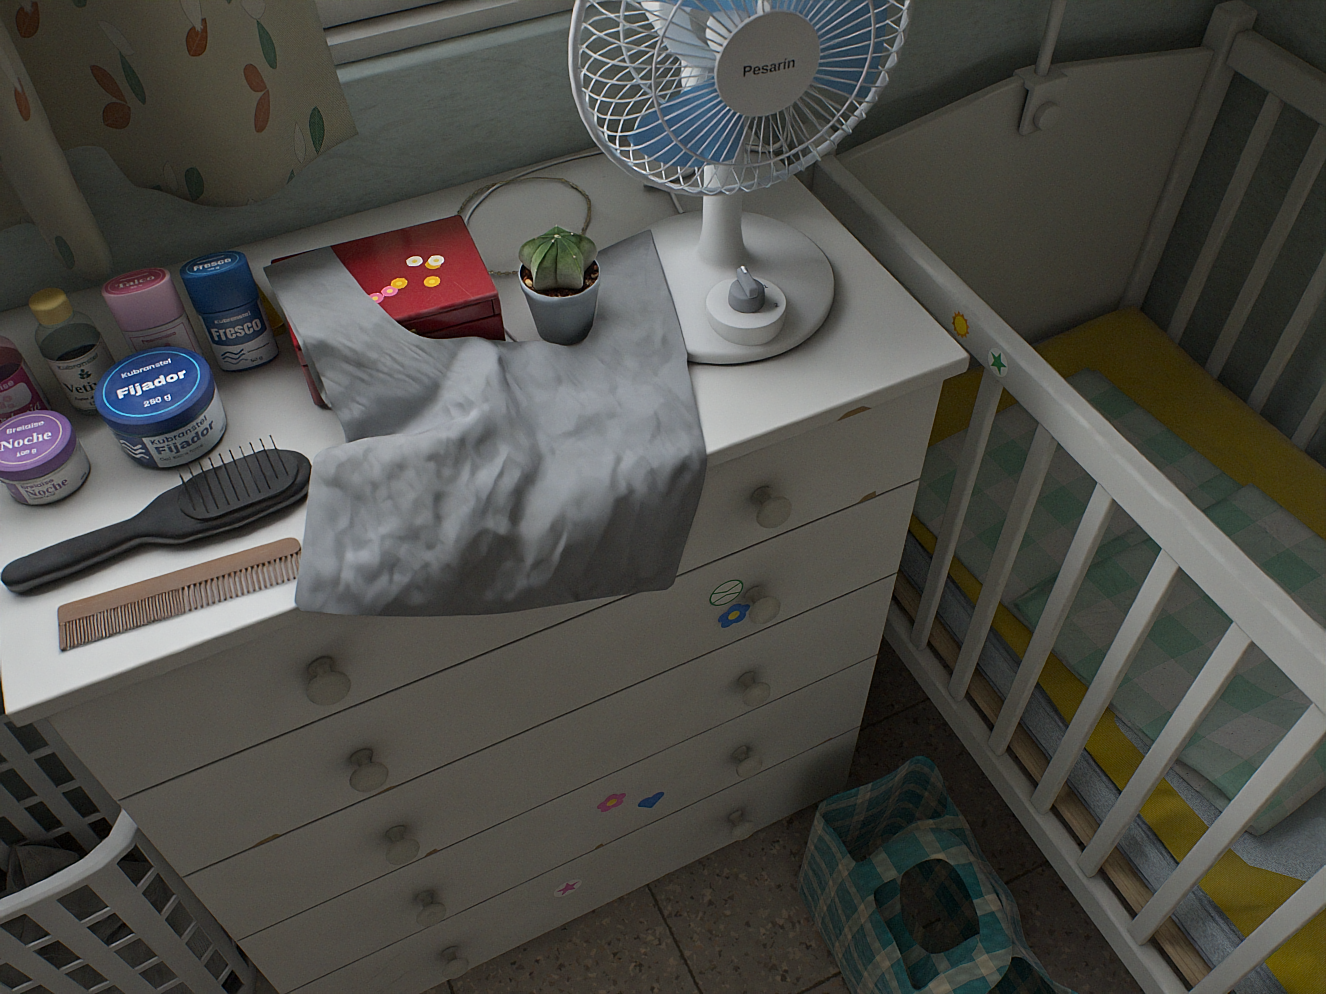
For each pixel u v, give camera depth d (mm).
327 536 847
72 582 848
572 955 1568
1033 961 1352
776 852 1660
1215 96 1517
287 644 875
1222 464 1533
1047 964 1554
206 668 853
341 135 1083
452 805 1165
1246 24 1443
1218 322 1714
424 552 858
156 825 961
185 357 920
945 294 1126
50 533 879
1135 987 1534
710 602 1114
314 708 947
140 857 1582
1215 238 1593
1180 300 1693
